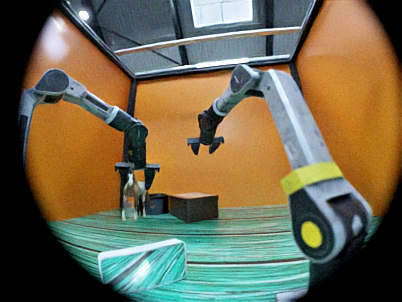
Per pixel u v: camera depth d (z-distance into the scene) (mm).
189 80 1349
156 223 722
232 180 1092
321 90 907
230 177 1099
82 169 833
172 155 1190
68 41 774
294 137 230
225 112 500
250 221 704
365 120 587
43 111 639
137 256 265
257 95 361
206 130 596
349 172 699
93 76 962
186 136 1217
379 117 513
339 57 708
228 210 958
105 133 1041
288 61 1245
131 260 257
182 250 317
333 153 830
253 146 1137
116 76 1189
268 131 1154
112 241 486
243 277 298
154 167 570
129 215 869
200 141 661
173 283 283
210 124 557
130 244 473
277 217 730
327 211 162
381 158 508
